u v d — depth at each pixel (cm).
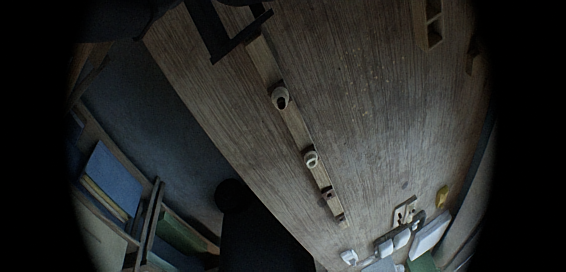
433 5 19.6
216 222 197.2
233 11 19.9
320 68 24.7
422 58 25.3
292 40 22.4
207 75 23.2
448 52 25.0
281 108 23.3
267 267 109.0
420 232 64.9
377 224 51.3
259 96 25.7
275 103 23.3
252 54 21.7
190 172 155.4
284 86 23.5
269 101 26.2
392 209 48.3
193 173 156.3
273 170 32.9
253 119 27.3
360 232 51.8
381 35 23.0
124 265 114.5
